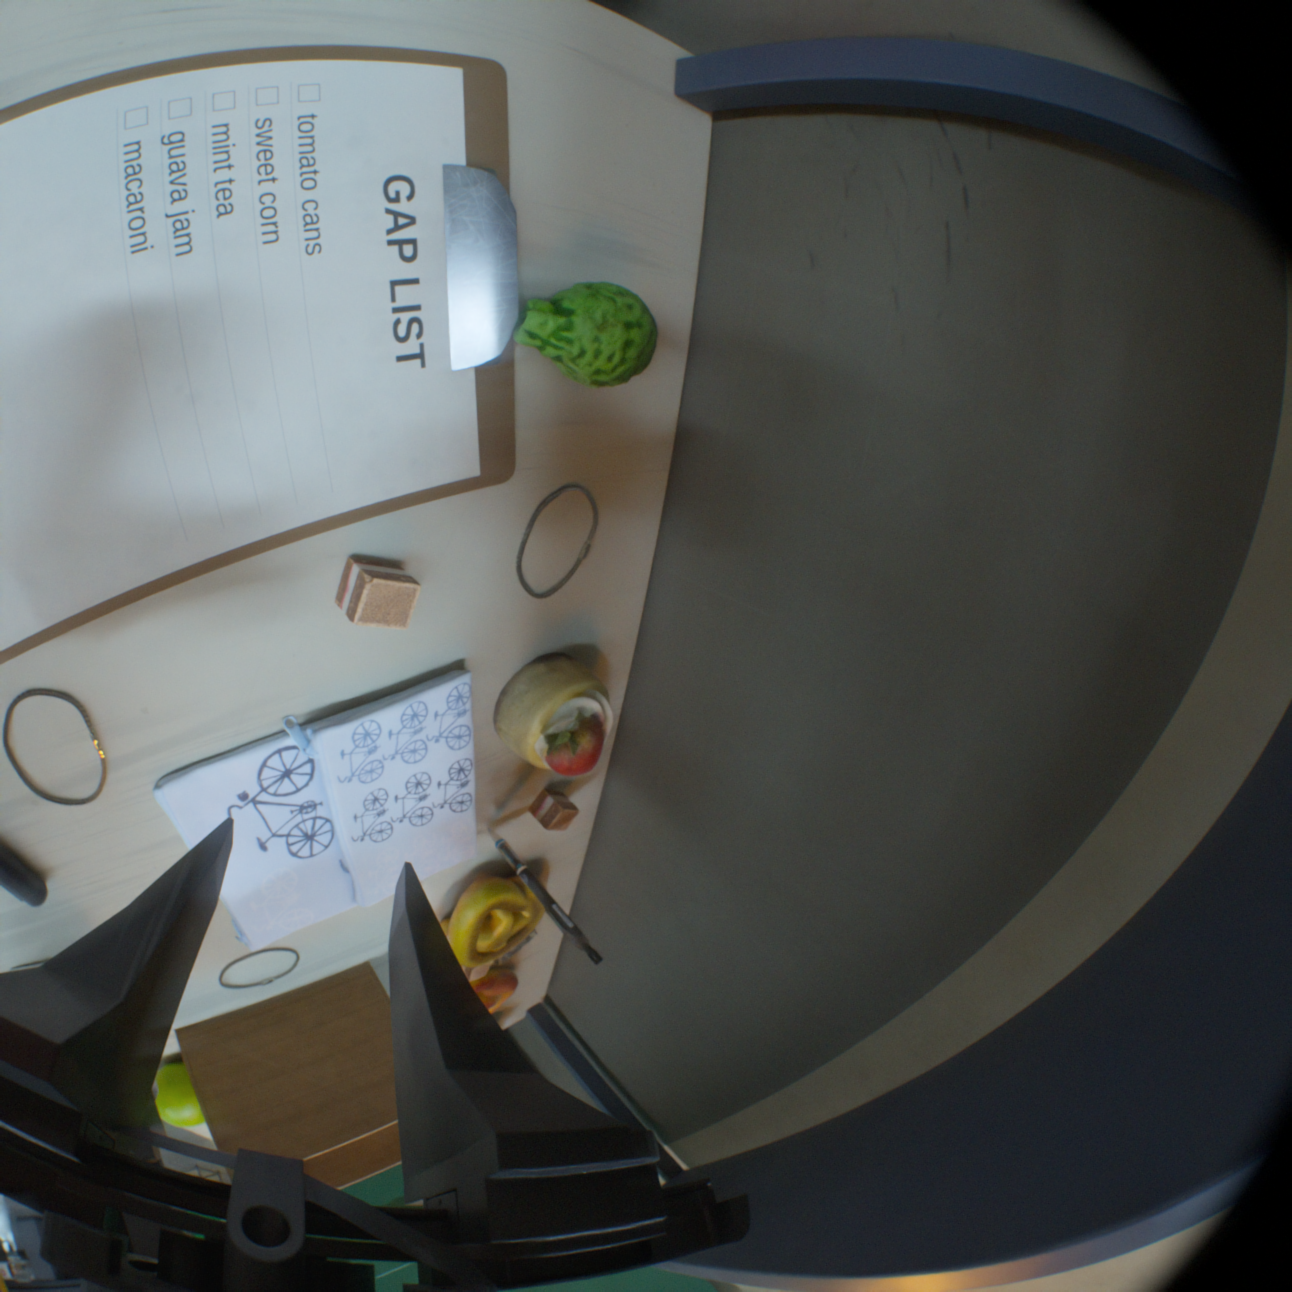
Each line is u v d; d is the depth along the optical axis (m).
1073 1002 0.142
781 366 0.261
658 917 0.525
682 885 0.479
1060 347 0.128
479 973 0.552
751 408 0.289
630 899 0.560
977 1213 0.083
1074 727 0.175
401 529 0.264
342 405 0.207
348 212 0.158
